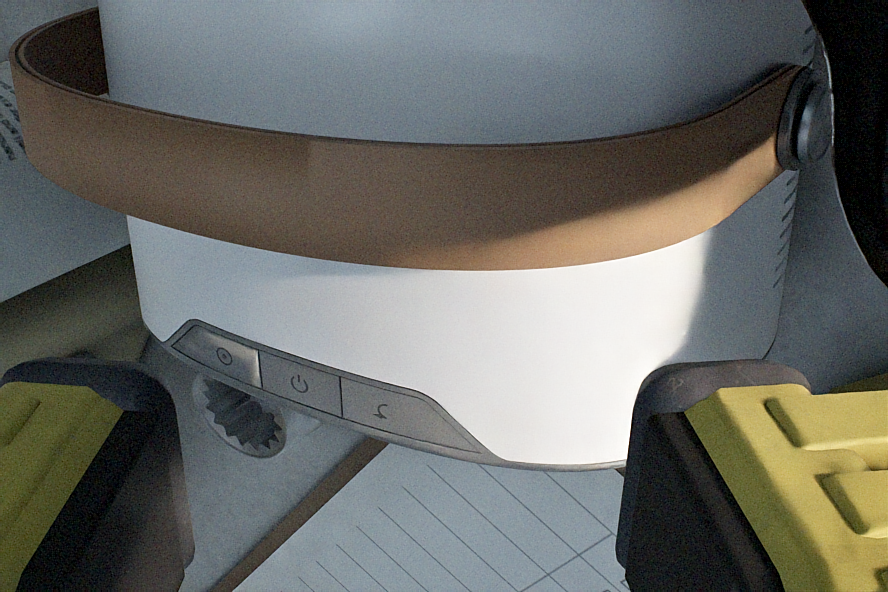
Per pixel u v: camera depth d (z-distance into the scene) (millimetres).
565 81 165
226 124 162
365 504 378
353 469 374
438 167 153
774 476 79
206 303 220
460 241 158
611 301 183
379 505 374
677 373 91
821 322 264
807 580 69
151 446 86
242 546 436
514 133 170
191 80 195
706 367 91
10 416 83
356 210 158
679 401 89
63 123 181
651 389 91
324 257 164
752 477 80
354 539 390
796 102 182
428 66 169
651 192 160
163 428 91
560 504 330
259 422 342
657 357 192
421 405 201
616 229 161
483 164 152
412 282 189
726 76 173
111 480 80
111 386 89
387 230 159
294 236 164
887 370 260
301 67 180
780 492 77
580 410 194
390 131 177
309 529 401
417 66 170
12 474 78
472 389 195
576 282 181
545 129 169
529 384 192
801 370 273
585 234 160
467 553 362
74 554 72
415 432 205
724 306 201
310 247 164
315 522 397
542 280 182
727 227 191
